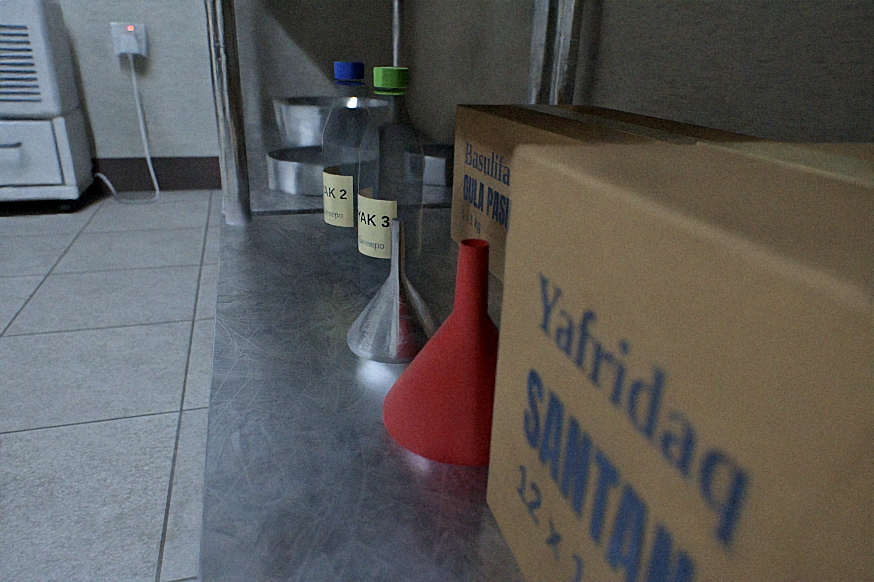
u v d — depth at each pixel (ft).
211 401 1.508
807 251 0.485
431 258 2.555
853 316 0.406
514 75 4.108
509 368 1.029
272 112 6.523
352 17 6.401
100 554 1.973
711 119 2.422
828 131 1.943
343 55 6.515
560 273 0.820
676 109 2.611
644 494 0.661
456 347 1.346
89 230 5.147
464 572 1.046
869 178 0.778
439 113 5.721
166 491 2.253
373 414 1.478
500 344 1.063
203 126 6.380
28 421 2.625
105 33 5.832
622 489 0.705
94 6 5.729
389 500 1.204
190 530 2.081
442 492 1.230
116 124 6.144
